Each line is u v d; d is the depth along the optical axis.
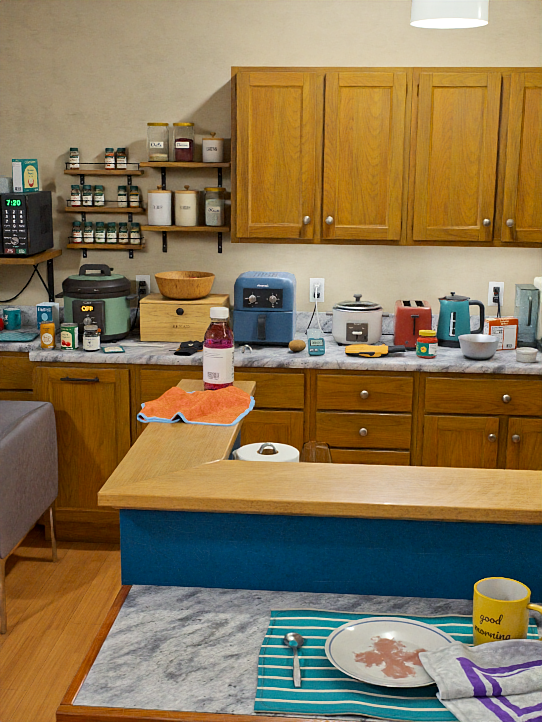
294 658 1.421
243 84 4.148
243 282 4.257
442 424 4.089
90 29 4.469
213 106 4.498
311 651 1.465
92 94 4.533
